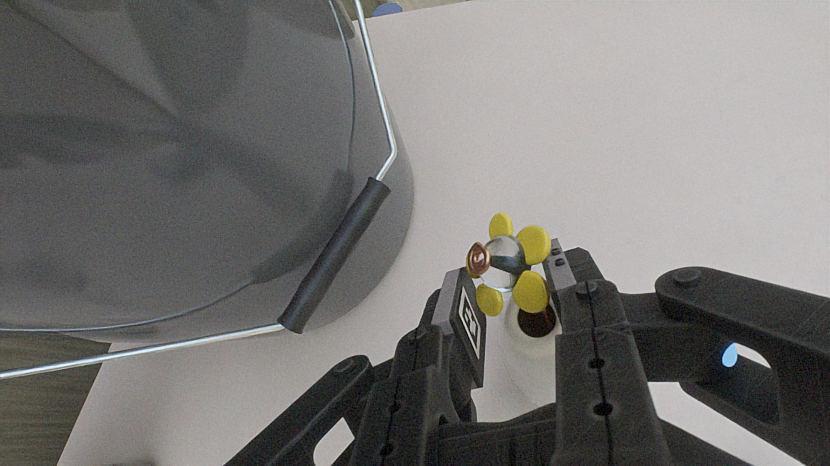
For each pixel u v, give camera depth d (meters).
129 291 0.145
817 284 0.195
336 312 0.277
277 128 0.153
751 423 0.065
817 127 0.222
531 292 0.108
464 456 0.058
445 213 0.306
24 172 0.097
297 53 0.154
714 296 0.068
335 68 0.180
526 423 0.061
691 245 0.228
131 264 0.136
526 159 0.296
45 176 0.101
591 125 0.285
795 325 0.054
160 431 0.338
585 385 0.054
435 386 0.072
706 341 0.072
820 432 0.053
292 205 0.175
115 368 0.396
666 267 0.229
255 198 0.157
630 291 0.232
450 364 0.094
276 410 0.299
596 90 0.294
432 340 0.093
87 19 0.086
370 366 0.095
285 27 0.147
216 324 0.200
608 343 0.060
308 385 0.296
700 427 0.193
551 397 0.169
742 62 0.256
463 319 0.108
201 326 0.195
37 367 0.165
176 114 0.119
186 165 0.128
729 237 0.221
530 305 0.108
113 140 0.108
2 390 0.375
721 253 0.219
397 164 0.262
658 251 0.234
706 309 0.065
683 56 0.276
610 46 0.304
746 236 0.217
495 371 0.246
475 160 0.314
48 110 0.094
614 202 0.256
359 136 0.205
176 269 0.150
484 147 0.316
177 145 0.123
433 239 0.302
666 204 0.242
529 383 0.163
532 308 0.107
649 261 0.234
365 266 0.257
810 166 0.216
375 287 0.306
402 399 0.067
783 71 0.243
